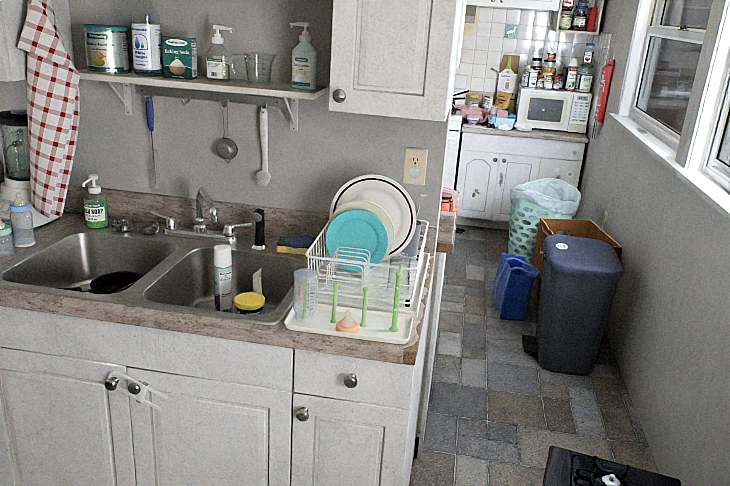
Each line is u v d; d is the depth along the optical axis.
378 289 1.780
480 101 5.325
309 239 2.012
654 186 3.012
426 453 2.532
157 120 2.074
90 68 1.906
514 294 3.607
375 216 1.786
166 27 1.964
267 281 2.000
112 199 2.181
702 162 2.567
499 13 5.079
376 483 1.685
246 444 1.706
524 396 2.948
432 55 1.551
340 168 2.024
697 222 2.423
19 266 1.802
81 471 1.844
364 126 1.965
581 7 4.708
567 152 4.772
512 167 4.880
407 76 1.579
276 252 1.994
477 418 2.768
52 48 1.790
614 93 4.083
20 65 1.811
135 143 2.116
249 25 1.919
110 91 2.068
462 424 2.722
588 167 4.638
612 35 4.353
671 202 2.745
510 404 2.882
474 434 2.663
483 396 2.928
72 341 1.687
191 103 2.035
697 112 2.525
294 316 1.601
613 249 3.156
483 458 2.525
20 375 1.761
